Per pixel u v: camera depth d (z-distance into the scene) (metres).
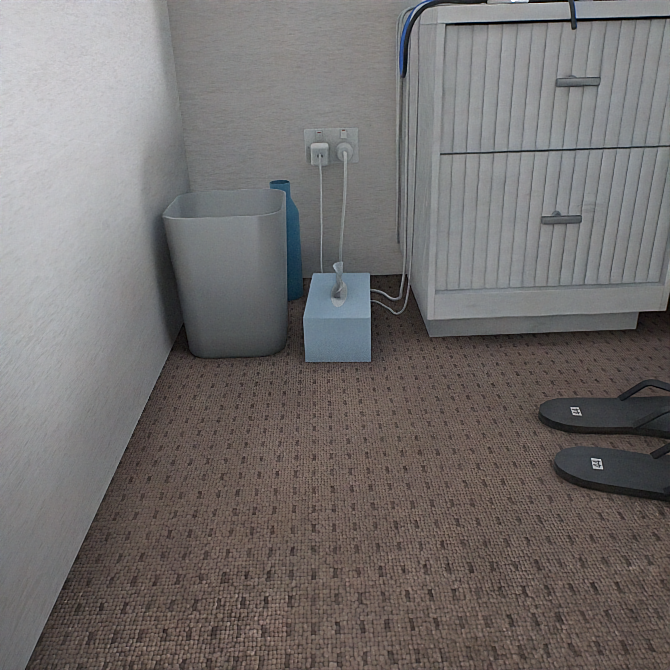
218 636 0.621
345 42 1.310
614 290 1.112
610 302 1.122
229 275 1.078
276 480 0.836
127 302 0.946
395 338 1.208
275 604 0.654
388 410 0.981
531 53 0.962
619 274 1.114
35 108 0.664
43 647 0.616
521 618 0.629
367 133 1.387
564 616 0.630
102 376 0.830
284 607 0.650
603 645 0.599
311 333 1.107
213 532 0.752
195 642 0.616
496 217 1.066
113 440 0.862
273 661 0.595
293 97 1.352
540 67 0.969
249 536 0.744
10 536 0.579
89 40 0.829
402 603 0.650
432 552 0.712
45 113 0.688
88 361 0.784
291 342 1.207
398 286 1.452
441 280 1.111
